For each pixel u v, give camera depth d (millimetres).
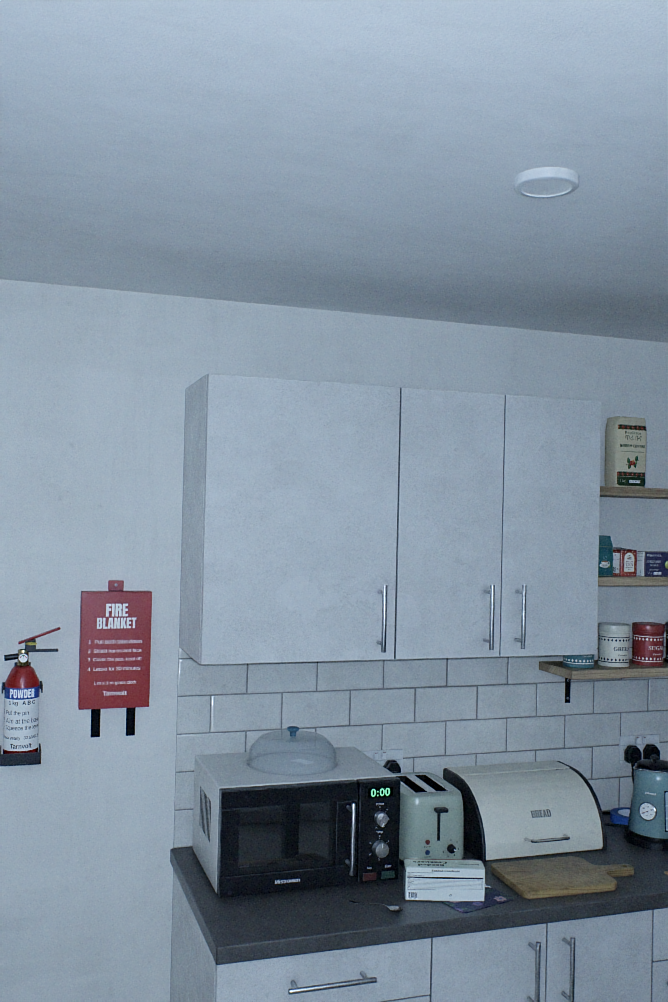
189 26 1163
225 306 2640
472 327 2879
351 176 1660
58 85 1333
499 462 2545
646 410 3073
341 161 1592
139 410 2565
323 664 2716
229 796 2224
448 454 2498
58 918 2492
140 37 1193
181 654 2589
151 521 2573
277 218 1903
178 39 1196
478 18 1129
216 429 2304
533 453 2577
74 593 2509
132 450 2558
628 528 3049
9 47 1227
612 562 2828
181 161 1608
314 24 1152
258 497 2336
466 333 2873
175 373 2596
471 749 2862
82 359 2519
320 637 2384
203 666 2608
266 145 1530
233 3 1109
